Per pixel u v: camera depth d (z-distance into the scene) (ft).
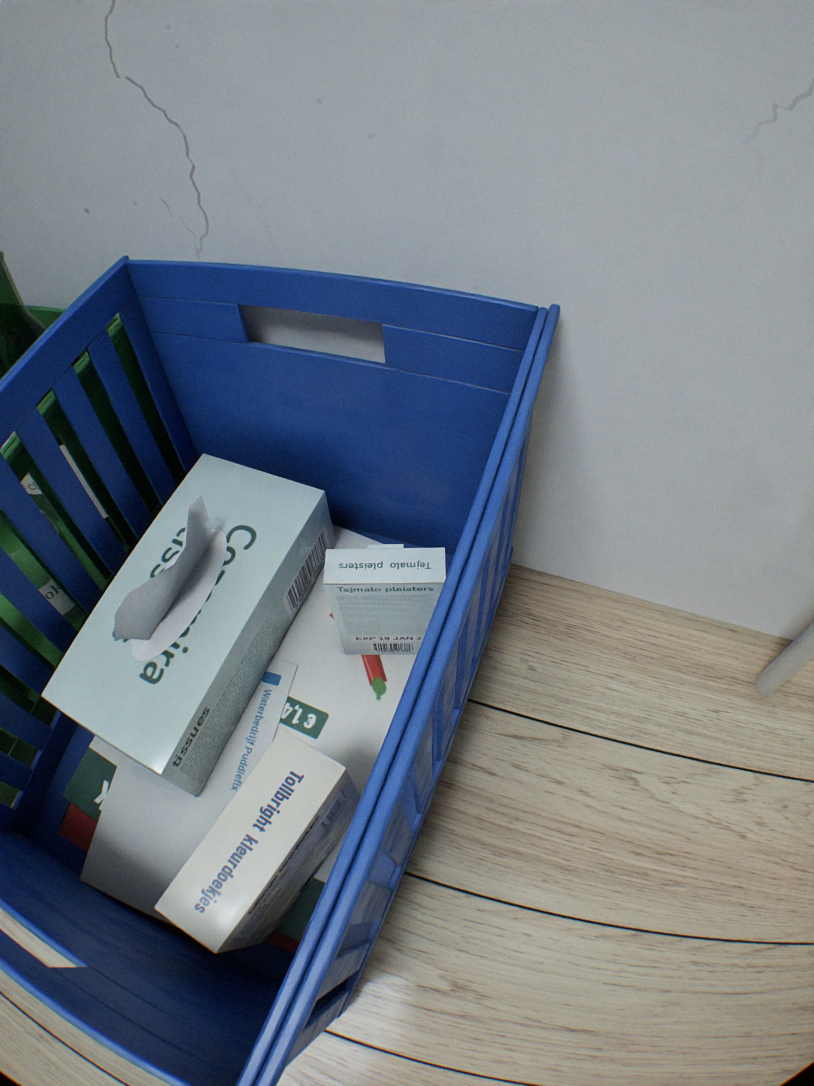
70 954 0.607
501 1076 0.926
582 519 1.501
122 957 0.726
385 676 1.454
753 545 1.326
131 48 0.840
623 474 1.329
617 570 1.607
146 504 1.707
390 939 1.175
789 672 1.323
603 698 1.506
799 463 1.088
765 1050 0.823
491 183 0.915
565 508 1.494
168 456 1.748
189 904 0.813
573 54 0.677
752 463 1.147
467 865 1.280
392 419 1.378
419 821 1.220
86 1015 0.425
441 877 1.265
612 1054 0.926
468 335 1.122
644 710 1.475
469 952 1.145
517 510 1.464
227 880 0.843
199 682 1.217
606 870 1.238
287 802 0.926
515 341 1.094
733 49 0.559
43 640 1.610
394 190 0.988
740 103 0.625
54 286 1.501
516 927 1.175
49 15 0.771
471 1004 1.060
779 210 0.731
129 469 1.590
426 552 1.249
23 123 1.037
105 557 1.468
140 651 1.260
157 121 0.983
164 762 1.110
